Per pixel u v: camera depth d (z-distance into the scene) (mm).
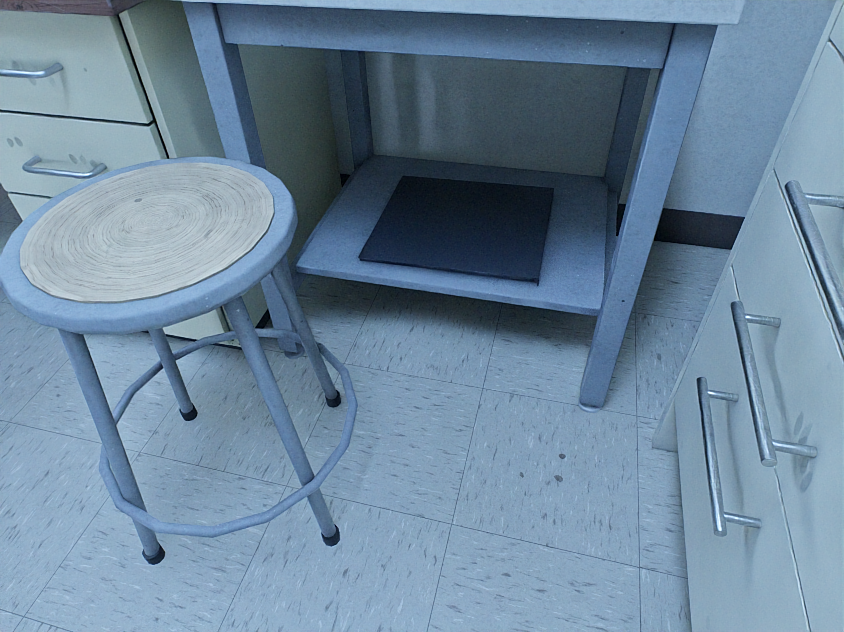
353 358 1269
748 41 1190
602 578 908
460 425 1130
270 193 733
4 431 1154
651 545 944
